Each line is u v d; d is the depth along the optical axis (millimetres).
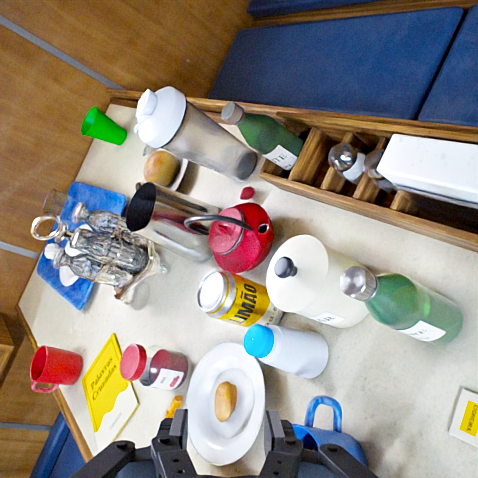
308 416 518
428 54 1042
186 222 731
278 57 1456
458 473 466
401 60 1093
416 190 494
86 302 1183
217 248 737
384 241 613
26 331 1413
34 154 1463
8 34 1337
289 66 1400
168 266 964
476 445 458
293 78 1367
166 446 213
